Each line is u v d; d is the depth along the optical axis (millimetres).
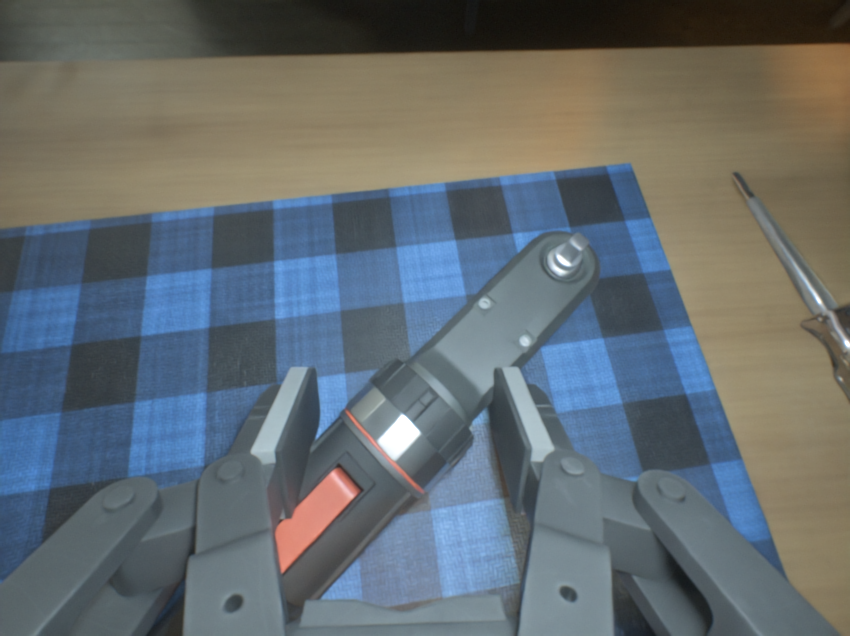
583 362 159
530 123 201
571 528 74
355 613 62
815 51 223
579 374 157
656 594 83
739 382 159
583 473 85
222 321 160
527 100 206
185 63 208
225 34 1263
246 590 58
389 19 1304
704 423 152
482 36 1289
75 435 145
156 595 80
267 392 116
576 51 218
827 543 141
